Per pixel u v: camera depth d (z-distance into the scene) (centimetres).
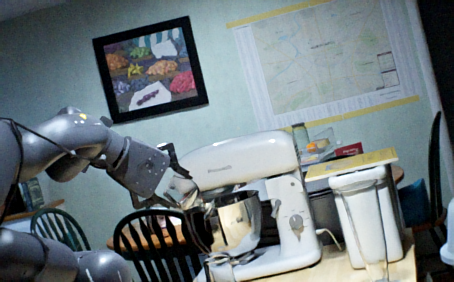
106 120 175.4
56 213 472.7
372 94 486.9
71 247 470.0
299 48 491.4
